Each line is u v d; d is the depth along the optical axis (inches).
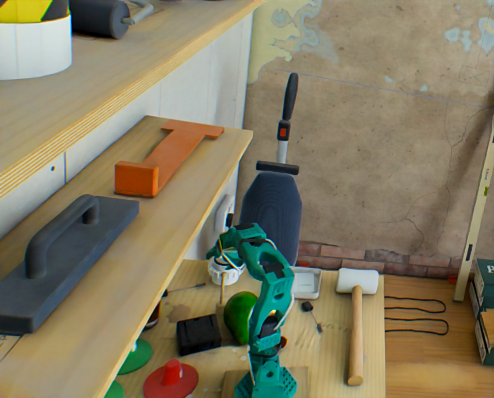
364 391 41.62
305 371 41.20
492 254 108.41
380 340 46.98
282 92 87.93
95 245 27.43
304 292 49.90
